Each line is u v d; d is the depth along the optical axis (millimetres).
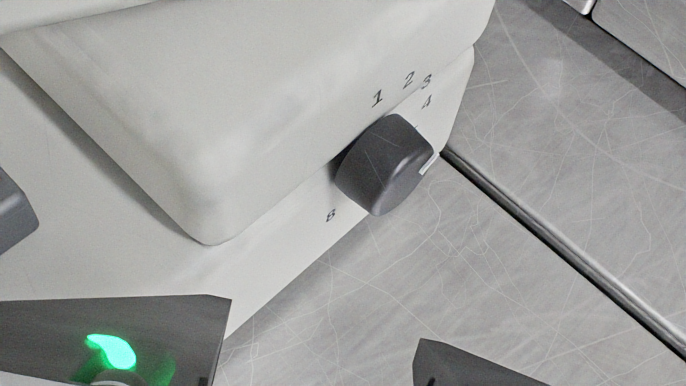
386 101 194
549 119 290
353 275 253
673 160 286
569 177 278
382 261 257
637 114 294
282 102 162
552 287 257
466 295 253
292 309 246
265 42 168
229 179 159
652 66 306
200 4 172
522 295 255
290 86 164
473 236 264
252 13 172
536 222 273
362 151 193
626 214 273
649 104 297
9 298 176
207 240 177
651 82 302
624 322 253
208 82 162
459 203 269
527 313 252
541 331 250
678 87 302
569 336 250
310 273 252
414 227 264
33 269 180
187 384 73
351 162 194
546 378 242
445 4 184
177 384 72
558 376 243
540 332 249
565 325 251
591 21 315
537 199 273
